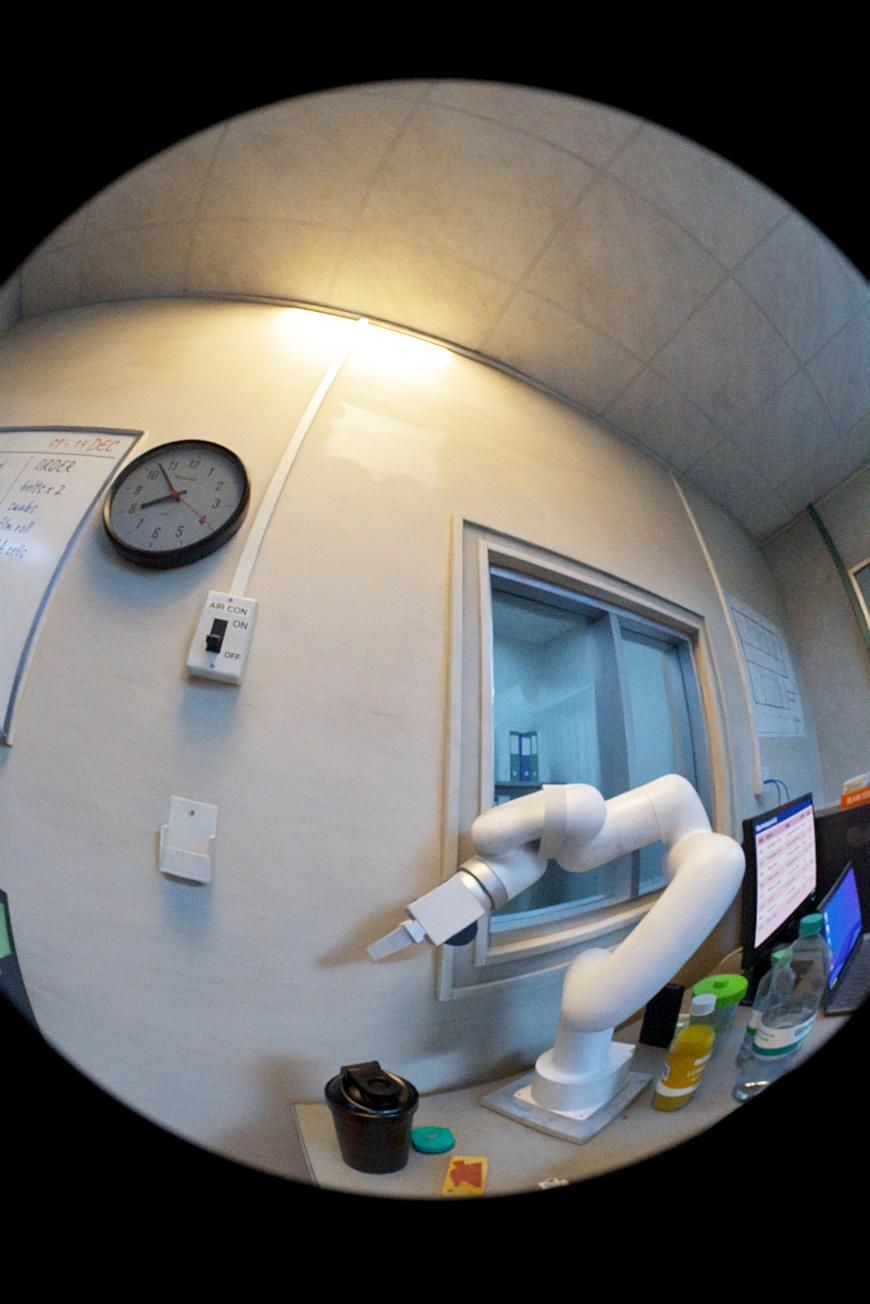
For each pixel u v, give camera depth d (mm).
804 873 461
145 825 366
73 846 299
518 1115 203
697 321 864
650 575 1023
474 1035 385
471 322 1074
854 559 1227
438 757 570
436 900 385
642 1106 159
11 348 421
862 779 477
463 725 594
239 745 465
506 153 423
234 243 673
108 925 274
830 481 1292
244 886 390
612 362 1145
